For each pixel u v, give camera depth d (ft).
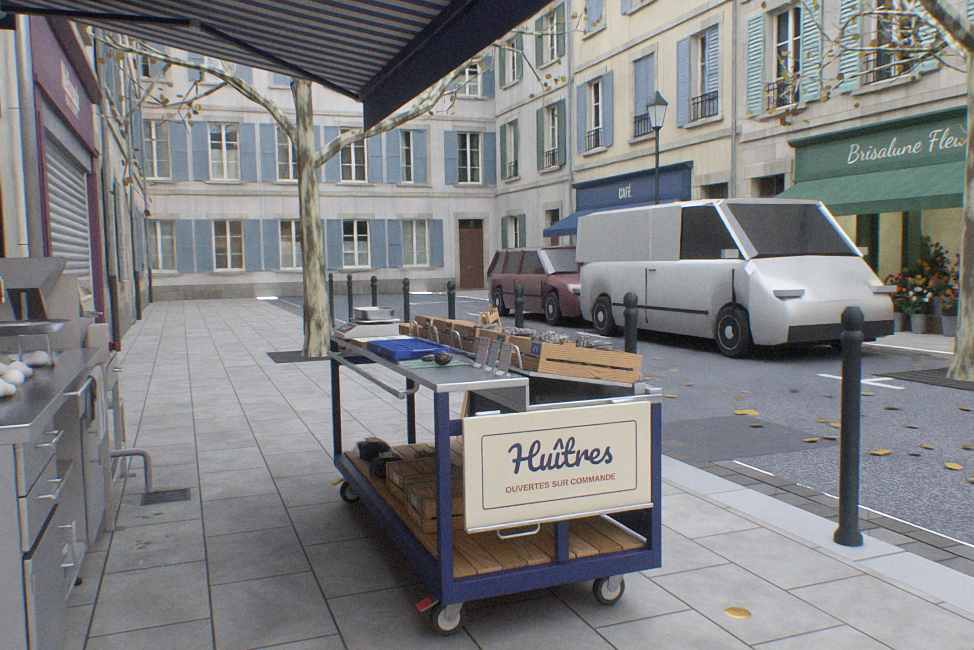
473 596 8.426
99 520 11.366
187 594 10.090
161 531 12.483
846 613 9.212
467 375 8.712
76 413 10.307
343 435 19.077
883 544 11.349
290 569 10.844
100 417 9.546
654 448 9.069
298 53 15.417
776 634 8.738
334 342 13.839
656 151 53.012
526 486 8.390
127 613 9.574
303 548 11.627
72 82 26.435
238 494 14.393
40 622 6.718
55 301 12.615
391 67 15.046
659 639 8.676
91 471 10.727
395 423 20.356
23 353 11.525
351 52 14.887
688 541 11.614
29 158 17.641
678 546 11.423
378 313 12.710
